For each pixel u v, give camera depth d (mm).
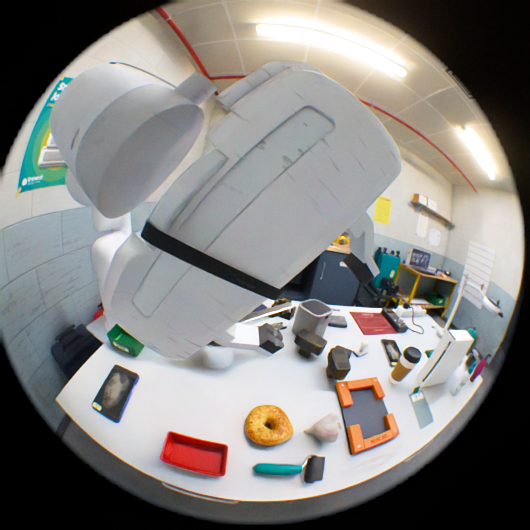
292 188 71
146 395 237
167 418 204
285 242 79
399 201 2138
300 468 111
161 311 93
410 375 310
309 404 287
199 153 2072
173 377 311
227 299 90
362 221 84
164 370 321
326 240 80
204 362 370
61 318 487
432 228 2155
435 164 1675
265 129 61
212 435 195
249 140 62
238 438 198
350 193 71
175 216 70
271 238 79
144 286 90
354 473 77
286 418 234
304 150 67
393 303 2557
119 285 77
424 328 547
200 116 74
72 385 139
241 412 261
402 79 516
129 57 295
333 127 61
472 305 1207
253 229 77
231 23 374
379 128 57
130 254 72
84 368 208
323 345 411
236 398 295
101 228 370
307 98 54
